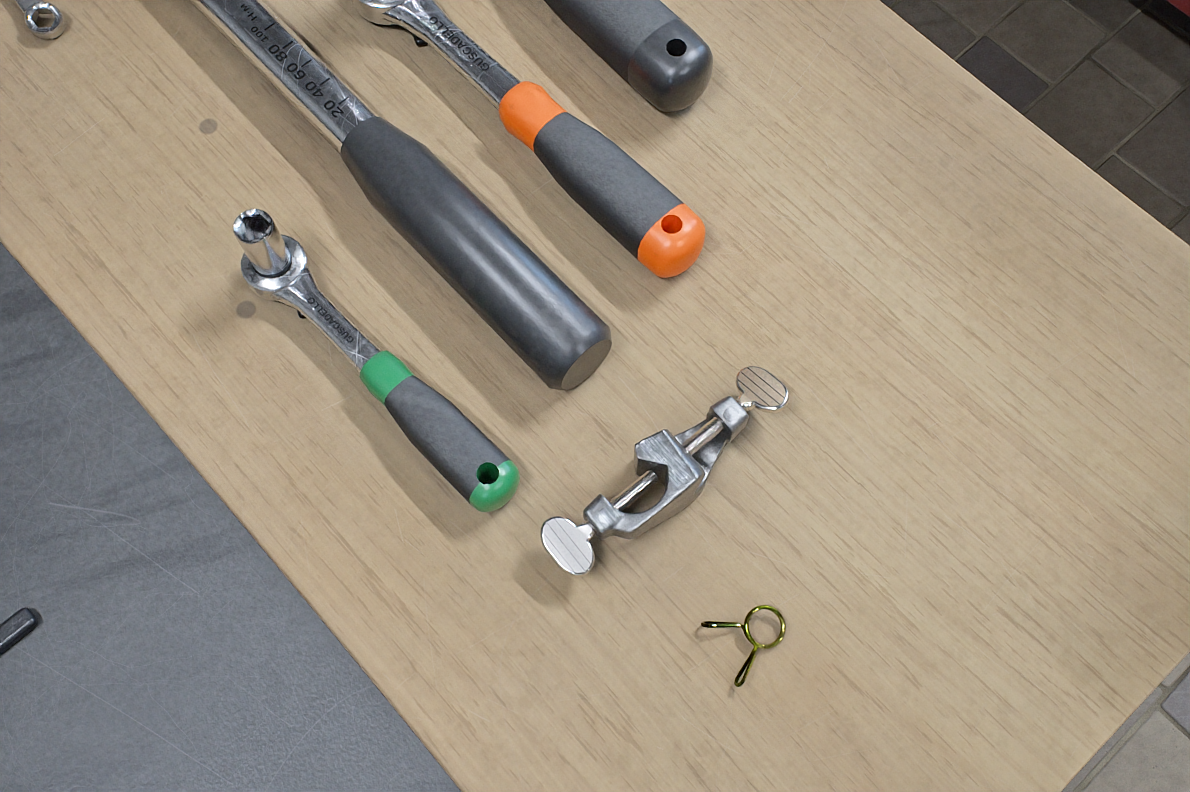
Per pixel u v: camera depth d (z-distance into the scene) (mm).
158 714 426
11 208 503
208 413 470
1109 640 435
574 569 431
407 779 417
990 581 443
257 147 513
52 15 537
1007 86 1764
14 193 505
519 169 508
